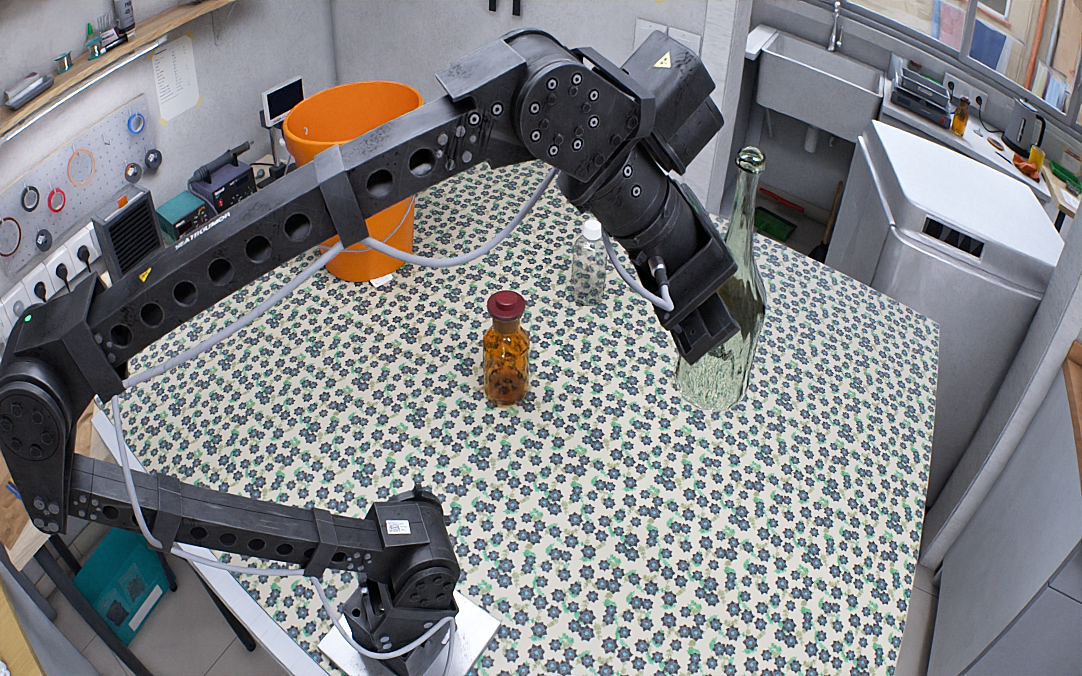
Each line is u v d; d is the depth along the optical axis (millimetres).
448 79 353
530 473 870
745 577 758
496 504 833
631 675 670
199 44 1536
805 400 978
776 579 754
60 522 342
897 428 935
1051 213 2281
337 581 739
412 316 1089
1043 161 2135
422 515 587
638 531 809
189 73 1545
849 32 2564
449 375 995
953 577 1508
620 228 433
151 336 332
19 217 1153
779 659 675
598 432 925
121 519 396
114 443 858
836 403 974
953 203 1410
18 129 957
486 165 1473
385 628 578
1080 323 1074
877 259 1556
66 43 1123
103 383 325
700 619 719
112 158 1388
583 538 801
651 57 390
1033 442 1229
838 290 1194
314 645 675
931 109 2107
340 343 1037
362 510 815
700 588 749
